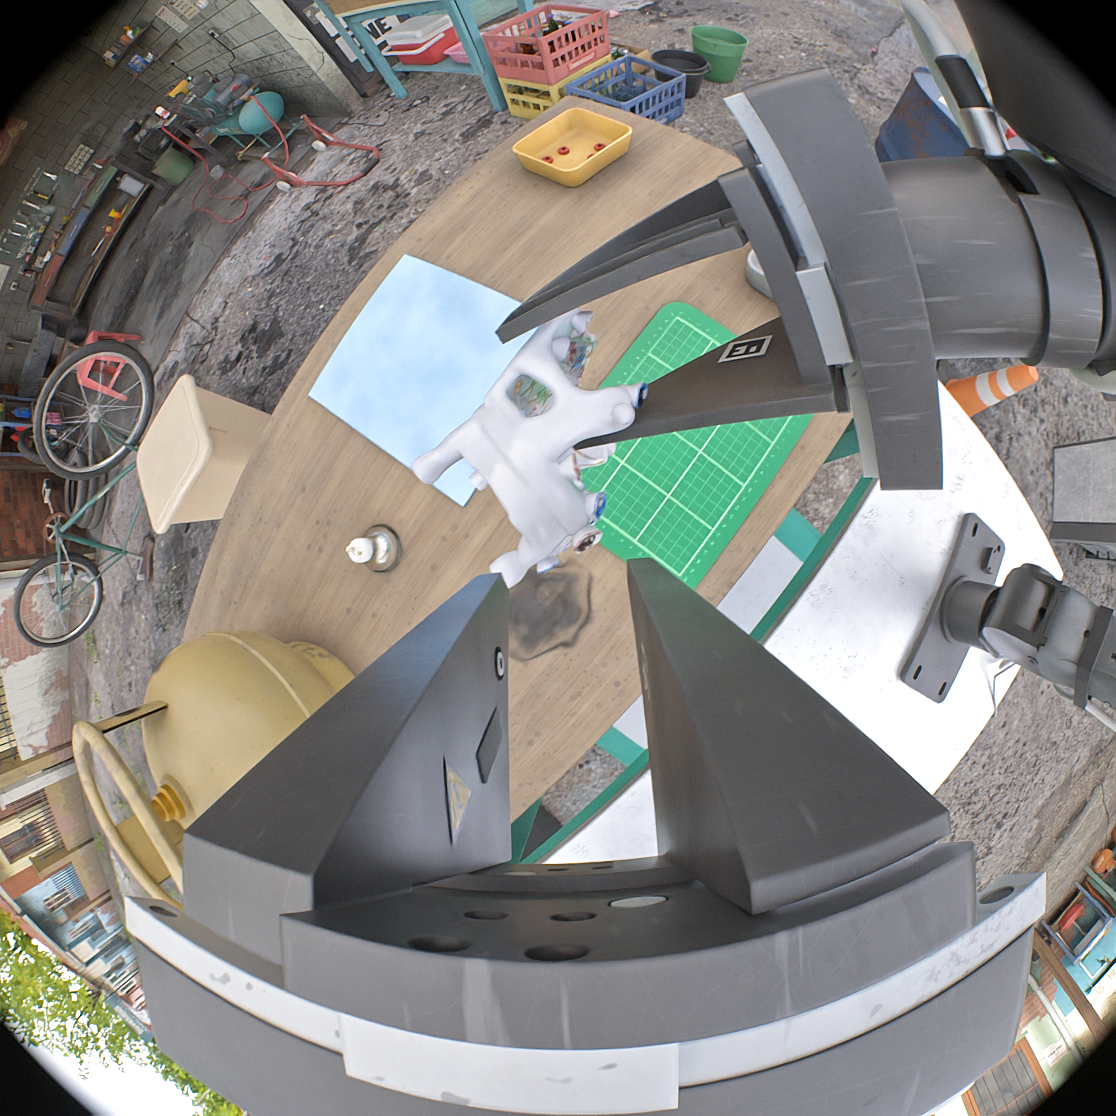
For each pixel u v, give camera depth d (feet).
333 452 1.394
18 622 2.748
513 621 1.342
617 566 1.284
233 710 0.855
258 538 1.479
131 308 5.522
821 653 1.115
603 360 1.236
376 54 2.876
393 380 1.328
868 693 1.098
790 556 3.141
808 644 1.120
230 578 1.524
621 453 1.246
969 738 1.033
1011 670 0.984
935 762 1.064
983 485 0.969
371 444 1.369
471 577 1.352
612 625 1.300
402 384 1.325
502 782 0.293
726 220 0.277
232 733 0.826
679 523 1.238
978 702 1.021
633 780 1.256
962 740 1.039
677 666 0.182
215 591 1.549
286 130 4.379
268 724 0.899
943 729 1.054
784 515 1.196
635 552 1.264
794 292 0.228
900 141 1.515
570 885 0.191
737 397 0.320
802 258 0.235
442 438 1.319
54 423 5.539
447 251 1.272
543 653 1.337
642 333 1.202
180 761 0.764
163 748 0.775
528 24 2.495
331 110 4.126
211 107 2.634
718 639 0.202
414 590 1.385
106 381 5.025
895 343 0.202
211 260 4.987
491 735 0.280
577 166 1.051
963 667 1.029
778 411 0.293
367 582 1.411
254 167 4.733
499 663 0.330
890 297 0.181
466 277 1.272
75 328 5.485
